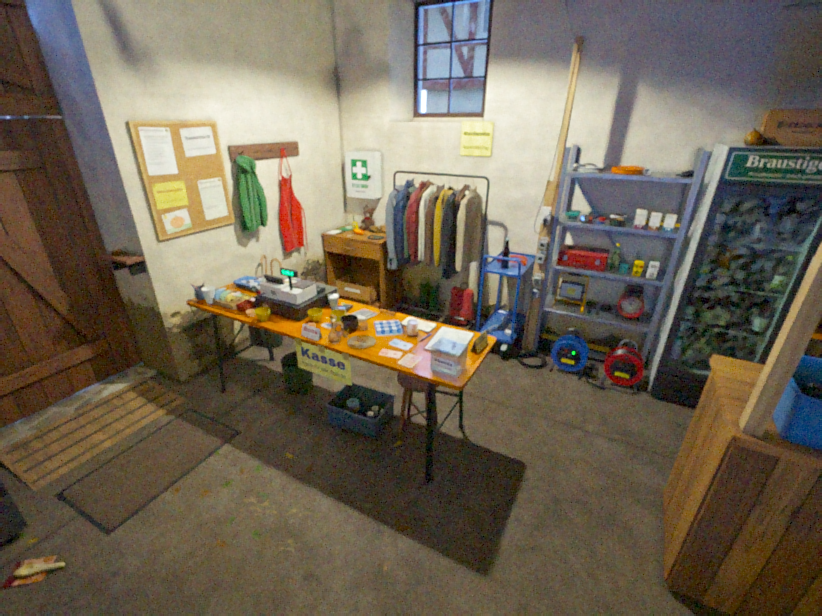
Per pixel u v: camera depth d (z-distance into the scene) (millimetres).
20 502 2334
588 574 1964
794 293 2516
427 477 2478
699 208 2916
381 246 4162
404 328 2618
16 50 2478
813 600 1576
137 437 2811
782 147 2348
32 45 2536
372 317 2763
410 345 2419
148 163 2737
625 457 2643
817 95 2608
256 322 2696
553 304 3667
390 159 4241
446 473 2524
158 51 2672
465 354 2329
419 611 1817
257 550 2074
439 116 4172
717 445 1638
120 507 2295
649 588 1905
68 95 2608
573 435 2827
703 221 2641
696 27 2760
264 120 3514
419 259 3860
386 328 2599
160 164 2806
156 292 3021
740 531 1616
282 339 3974
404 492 2396
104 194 2846
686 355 3038
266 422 2949
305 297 2752
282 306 2729
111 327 3298
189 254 3167
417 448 2716
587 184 3438
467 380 2103
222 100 3133
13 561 2023
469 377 2125
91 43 2366
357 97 4159
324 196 4398
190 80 2891
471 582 1930
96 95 2469
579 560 2026
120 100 2544
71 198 2879
